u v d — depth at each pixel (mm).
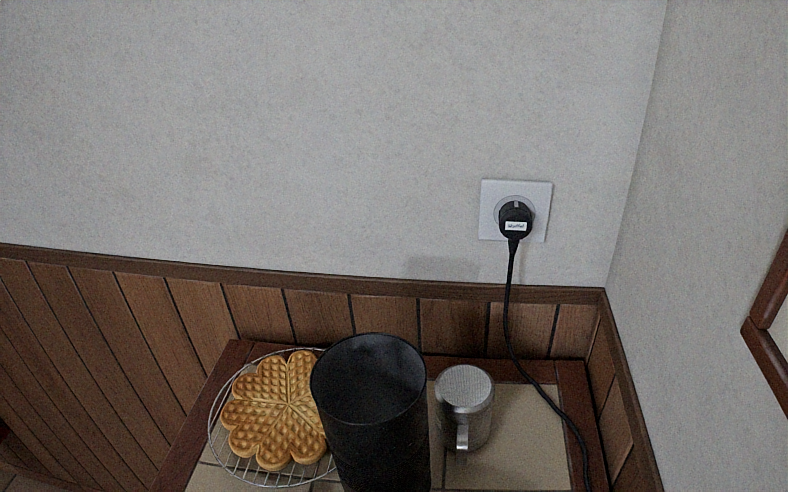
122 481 974
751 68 292
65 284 617
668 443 383
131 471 938
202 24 438
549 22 452
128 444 865
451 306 634
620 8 444
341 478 412
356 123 503
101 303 637
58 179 526
